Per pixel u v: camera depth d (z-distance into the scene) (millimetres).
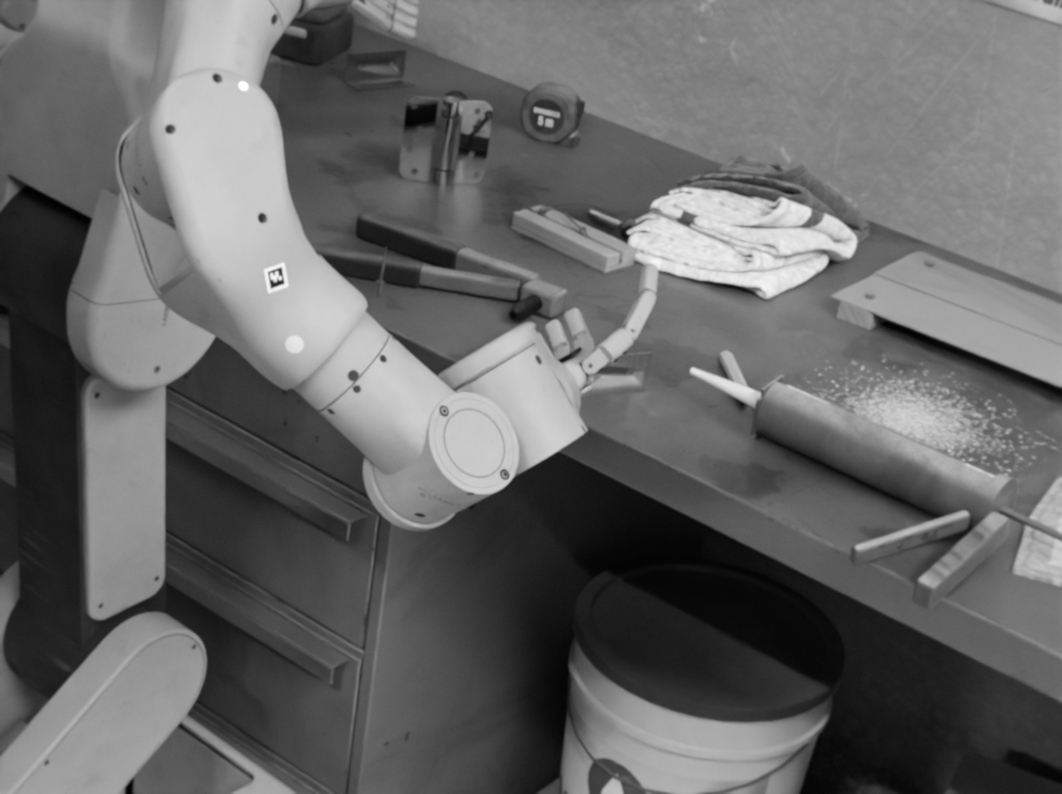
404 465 1429
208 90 1349
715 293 2122
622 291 2092
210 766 2175
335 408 1408
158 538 1914
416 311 1975
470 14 2706
